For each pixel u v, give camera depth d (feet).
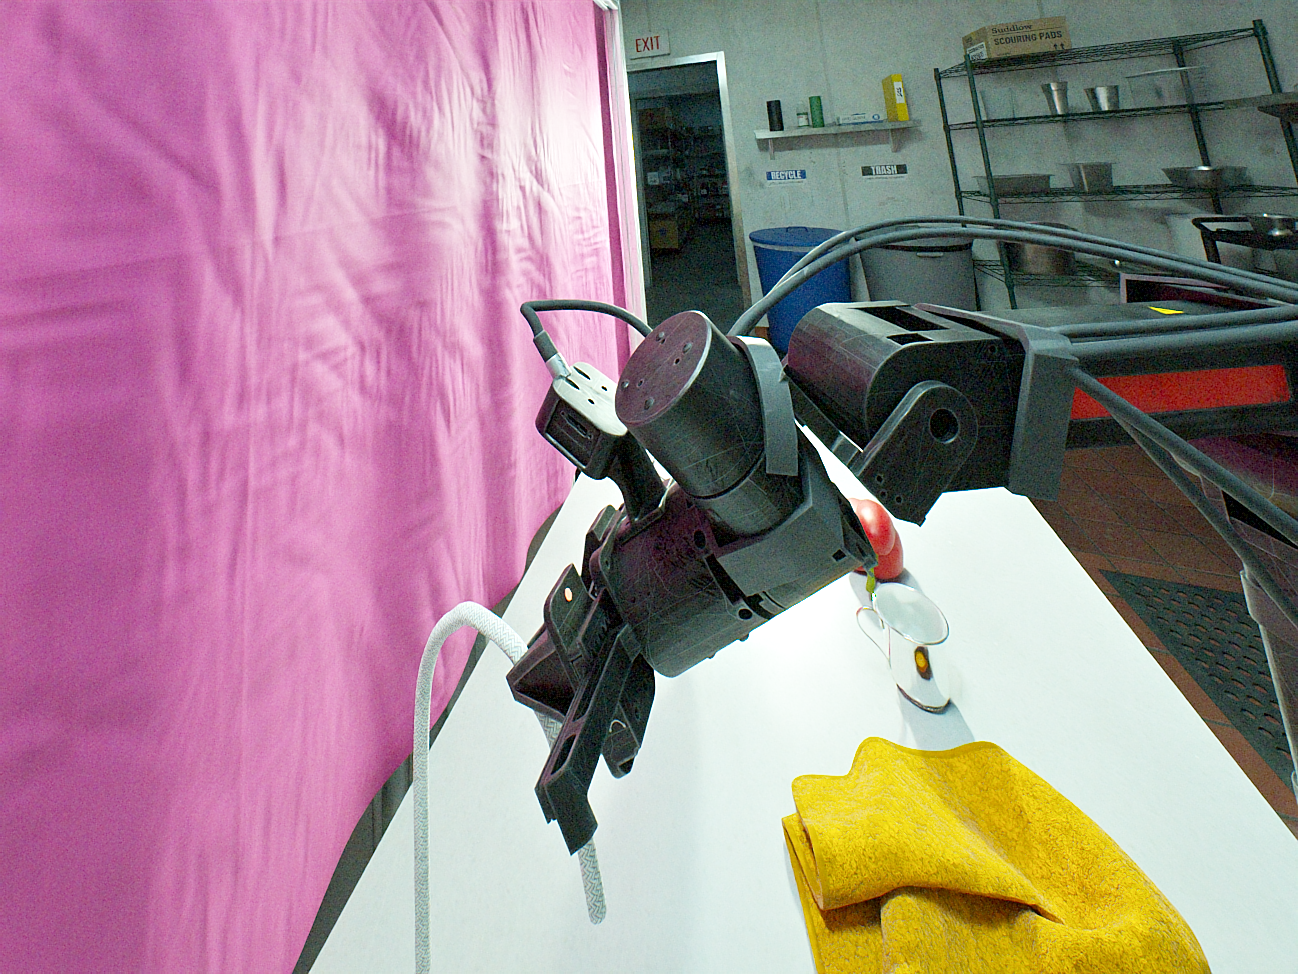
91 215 0.896
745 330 0.826
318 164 1.357
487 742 1.461
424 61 1.860
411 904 1.146
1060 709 1.447
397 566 1.495
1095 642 1.630
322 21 1.426
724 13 11.231
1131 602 4.194
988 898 1.088
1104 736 1.376
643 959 1.045
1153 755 1.327
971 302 7.729
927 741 1.391
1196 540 4.786
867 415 0.620
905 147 9.614
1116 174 8.411
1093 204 8.480
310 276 1.291
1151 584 4.341
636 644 0.649
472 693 1.601
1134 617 4.076
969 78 8.110
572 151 3.337
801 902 1.101
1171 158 8.176
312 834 1.146
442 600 1.609
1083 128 8.641
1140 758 1.322
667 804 1.293
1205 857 1.136
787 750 1.392
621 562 0.707
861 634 1.709
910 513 0.586
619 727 0.601
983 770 1.282
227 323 1.062
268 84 1.224
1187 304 0.840
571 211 3.210
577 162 3.387
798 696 1.528
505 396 2.107
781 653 1.662
